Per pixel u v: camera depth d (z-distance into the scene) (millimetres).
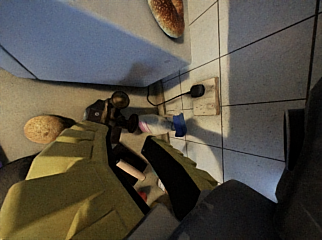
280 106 206
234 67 250
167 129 308
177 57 206
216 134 320
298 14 170
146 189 471
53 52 142
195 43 312
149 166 481
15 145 211
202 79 318
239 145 277
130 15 126
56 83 253
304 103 183
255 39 214
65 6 87
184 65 252
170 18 150
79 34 118
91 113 223
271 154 231
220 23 254
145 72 264
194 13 296
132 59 190
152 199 500
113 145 357
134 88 414
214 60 281
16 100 211
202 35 292
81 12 94
